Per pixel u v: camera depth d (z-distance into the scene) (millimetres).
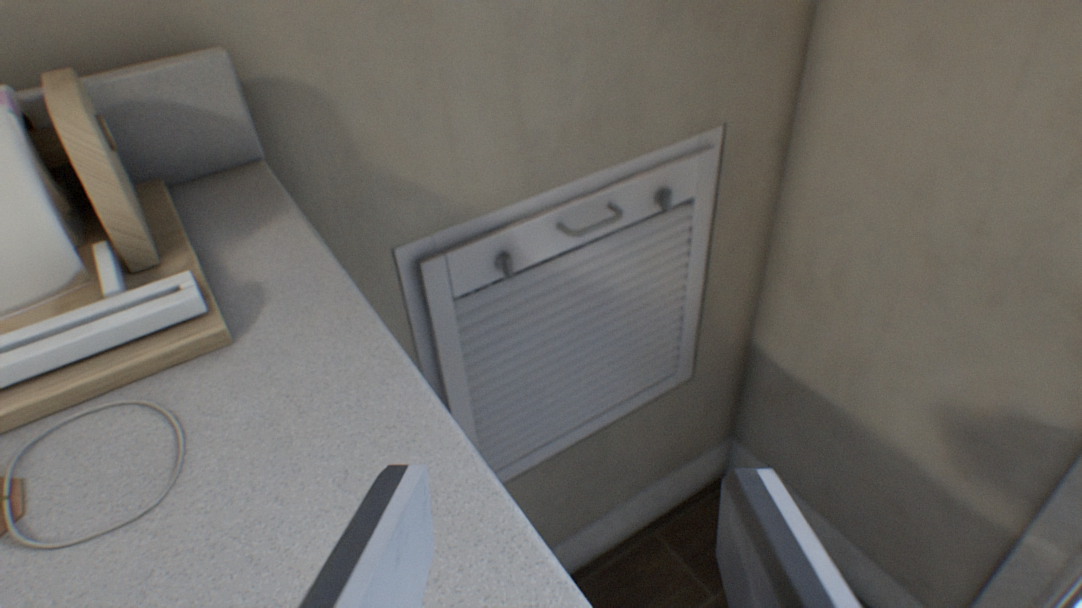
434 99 592
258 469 278
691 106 772
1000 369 778
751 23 756
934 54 706
